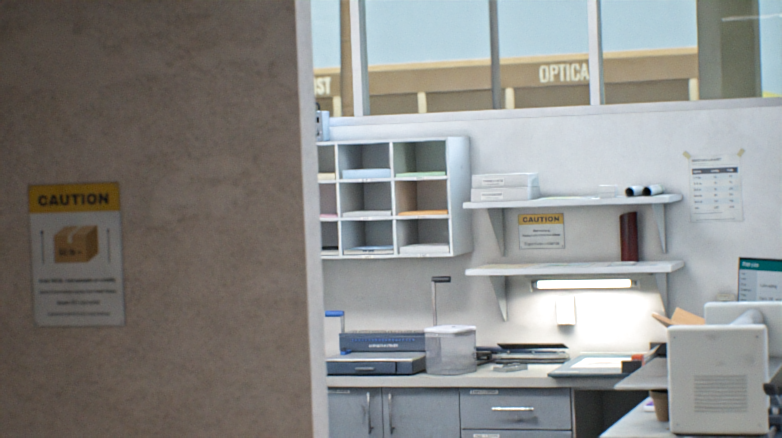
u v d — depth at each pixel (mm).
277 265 4204
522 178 7407
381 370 7314
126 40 4297
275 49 4179
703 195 7471
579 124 7621
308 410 4197
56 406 4404
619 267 7257
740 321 5796
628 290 7590
